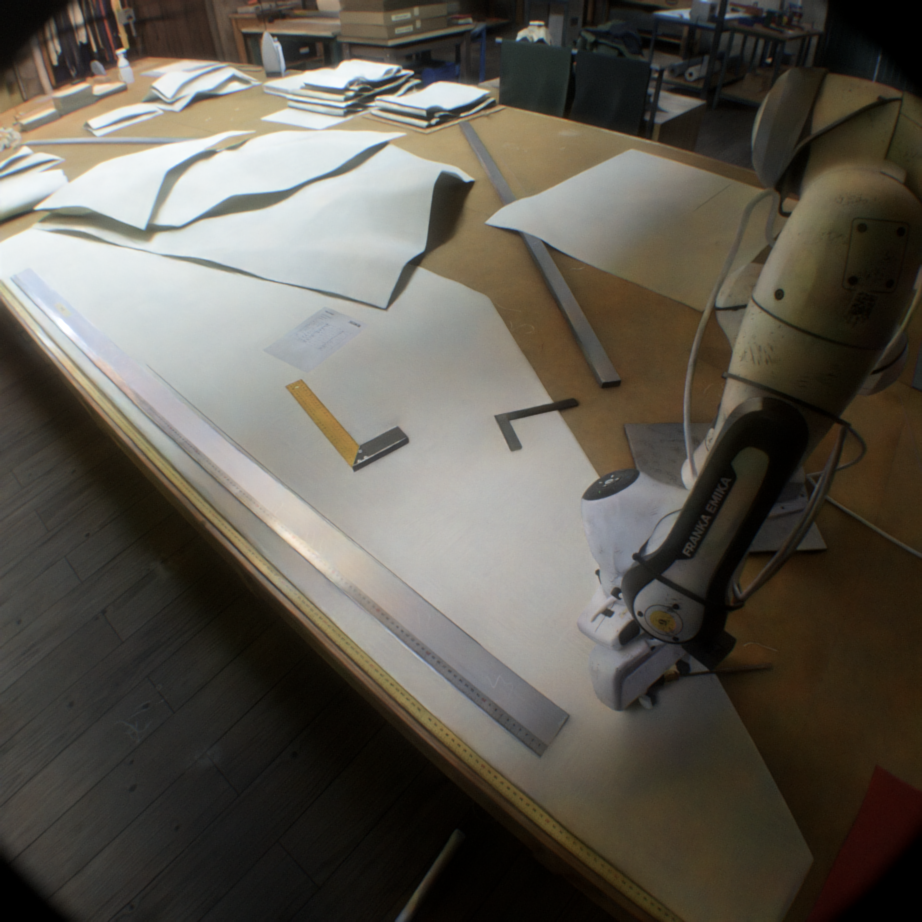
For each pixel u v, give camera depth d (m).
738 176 1.856
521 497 0.903
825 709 0.658
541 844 0.589
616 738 0.651
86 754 1.345
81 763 1.328
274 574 0.815
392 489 0.918
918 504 0.872
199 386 1.108
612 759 0.634
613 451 0.969
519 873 1.178
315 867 1.189
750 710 0.665
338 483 0.930
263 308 1.298
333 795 1.300
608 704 0.624
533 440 0.989
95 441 2.142
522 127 2.199
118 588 1.692
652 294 1.310
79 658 1.529
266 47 2.897
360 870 1.187
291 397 1.080
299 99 2.413
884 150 0.321
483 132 2.155
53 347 1.230
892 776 0.589
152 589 1.691
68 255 1.558
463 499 0.902
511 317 1.252
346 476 0.940
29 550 1.788
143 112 2.635
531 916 1.116
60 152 2.359
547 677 0.705
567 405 1.041
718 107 5.303
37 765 1.314
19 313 1.348
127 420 1.049
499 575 0.806
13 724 1.384
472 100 2.293
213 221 1.566
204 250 1.492
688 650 0.567
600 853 0.566
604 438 0.991
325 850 1.215
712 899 0.525
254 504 0.896
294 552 0.840
